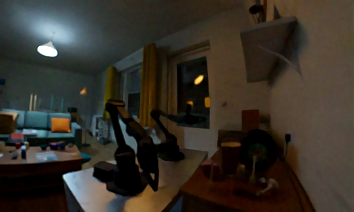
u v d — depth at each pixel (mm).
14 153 656
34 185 657
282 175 280
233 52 1365
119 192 372
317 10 116
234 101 1301
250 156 367
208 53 1841
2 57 2209
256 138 390
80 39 2184
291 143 347
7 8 863
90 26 1820
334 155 95
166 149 371
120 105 600
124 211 282
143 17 1711
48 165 801
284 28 273
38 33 1690
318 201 94
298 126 307
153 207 313
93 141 3000
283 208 146
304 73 250
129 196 364
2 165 456
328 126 133
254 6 344
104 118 3296
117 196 354
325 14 97
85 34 2036
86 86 4877
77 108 4476
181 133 2004
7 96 2357
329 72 128
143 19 1758
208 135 1666
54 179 869
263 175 310
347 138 70
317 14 121
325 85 147
